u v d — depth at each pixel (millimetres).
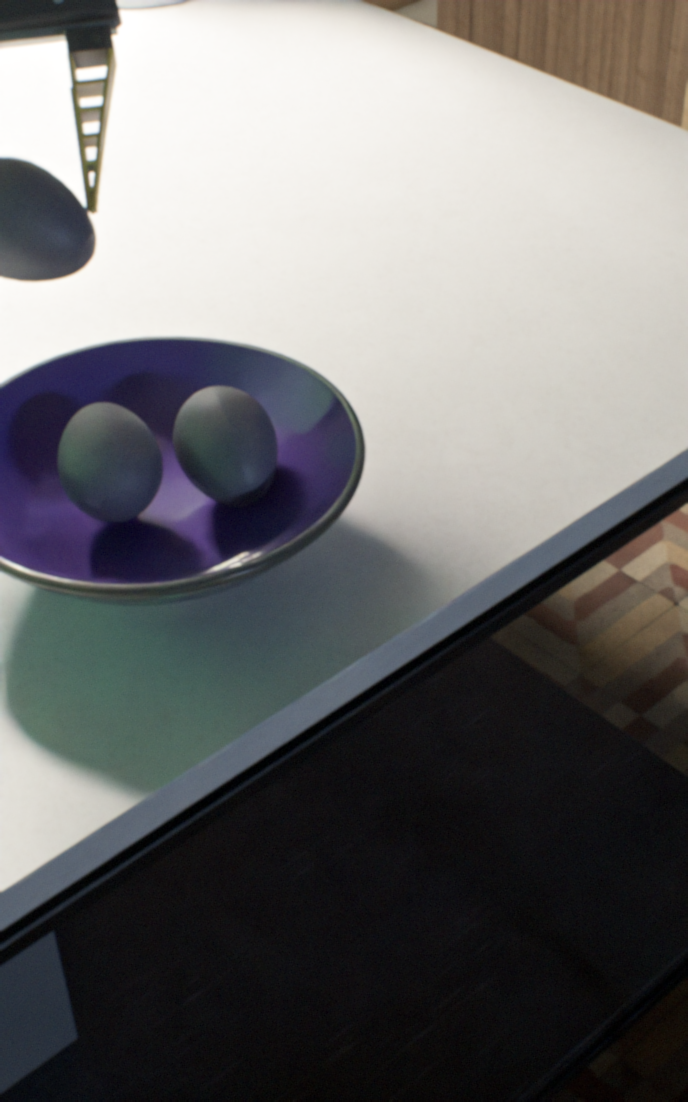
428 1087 1381
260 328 1113
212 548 903
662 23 2797
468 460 989
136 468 878
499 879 1551
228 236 1214
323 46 1486
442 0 3227
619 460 985
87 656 863
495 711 1725
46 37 794
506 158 1302
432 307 1128
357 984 1464
